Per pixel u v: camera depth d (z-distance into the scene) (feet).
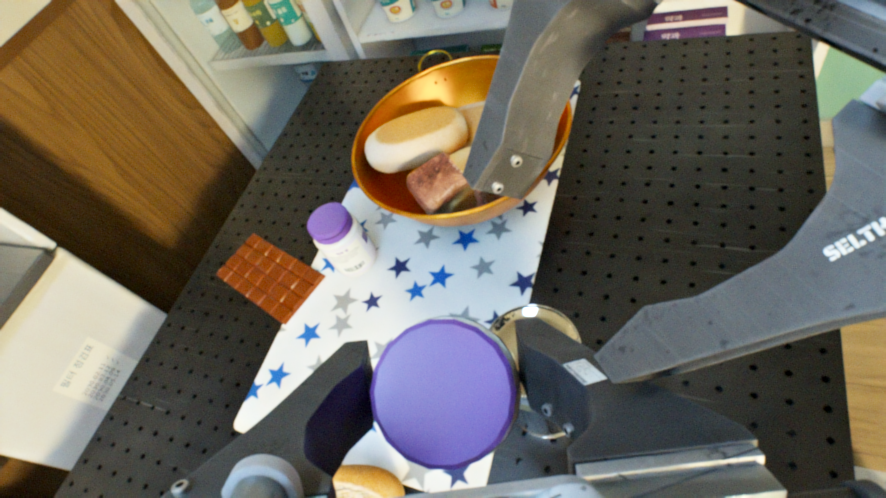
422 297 1.851
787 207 1.651
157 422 1.897
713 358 0.425
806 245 0.316
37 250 2.655
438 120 1.879
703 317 0.362
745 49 2.095
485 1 3.514
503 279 1.794
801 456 1.267
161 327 2.170
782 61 2.002
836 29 0.336
